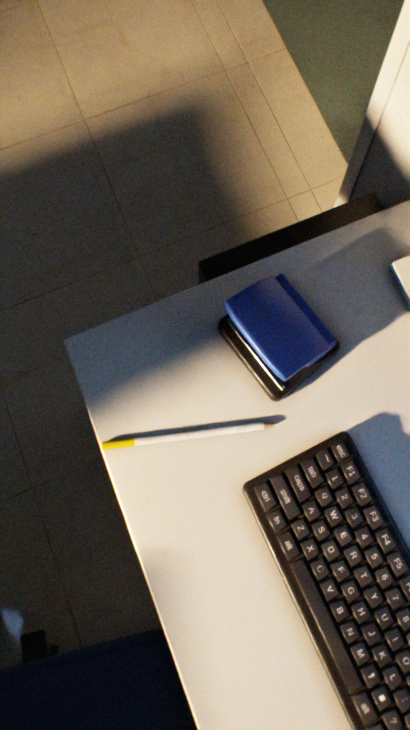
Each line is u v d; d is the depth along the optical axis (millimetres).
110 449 762
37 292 1608
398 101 1172
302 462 740
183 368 794
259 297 755
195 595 717
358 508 730
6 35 1838
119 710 917
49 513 1451
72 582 1409
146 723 913
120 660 943
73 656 952
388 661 680
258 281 769
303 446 768
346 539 715
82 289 1613
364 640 692
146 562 726
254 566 727
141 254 1645
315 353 742
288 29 1865
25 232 1656
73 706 917
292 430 774
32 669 945
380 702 670
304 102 1792
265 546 734
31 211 1674
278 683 692
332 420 778
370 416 781
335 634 689
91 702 919
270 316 747
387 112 1220
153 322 811
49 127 1750
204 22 1867
